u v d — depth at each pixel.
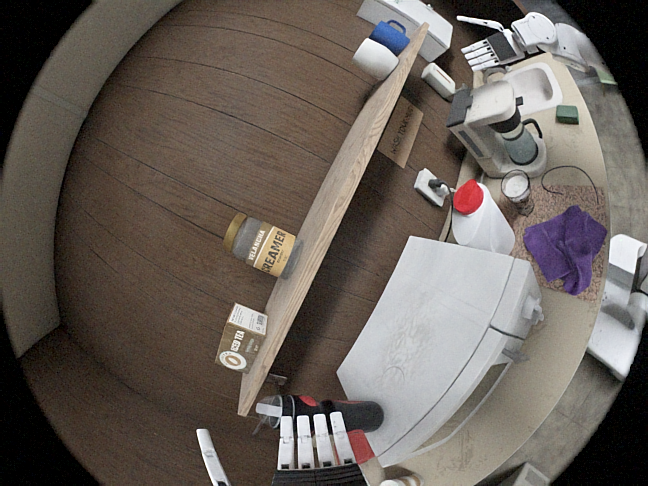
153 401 0.392
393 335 0.379
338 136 0.454
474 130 0.387
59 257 0.226
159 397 0.400
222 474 0.059
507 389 0.214
